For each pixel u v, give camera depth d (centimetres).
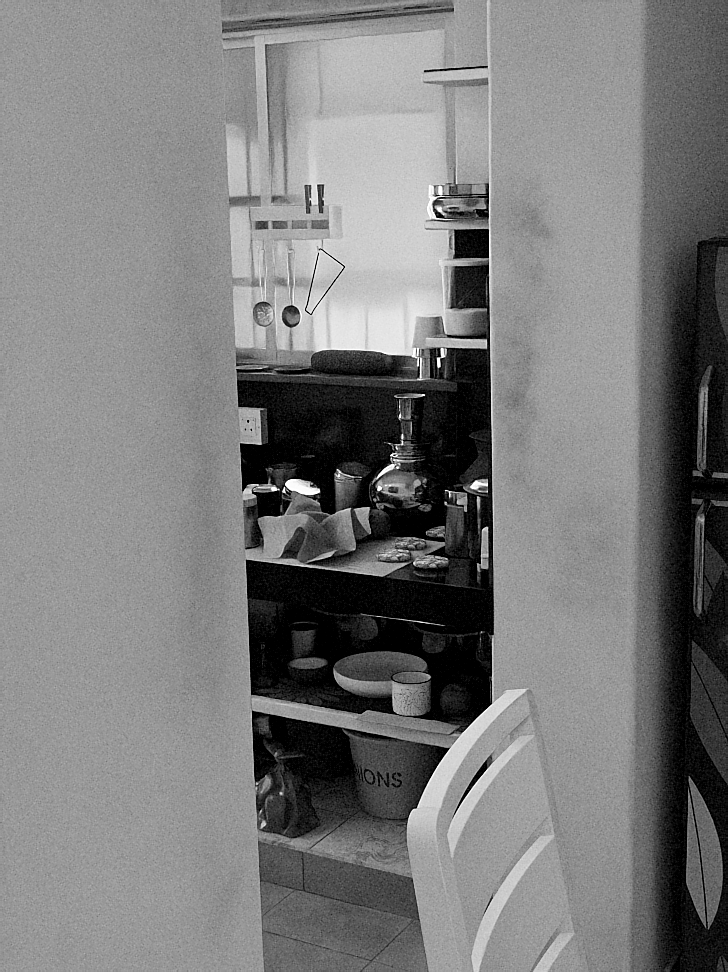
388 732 308.1
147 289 117.2
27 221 104.3
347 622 343.0
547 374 236.8
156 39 115.6
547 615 245.4
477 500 289.9
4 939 108.4
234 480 130.5
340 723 314.0
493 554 248.7
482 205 312.4
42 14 103.9
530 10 226.3
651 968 262.3
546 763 166.4
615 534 236.3
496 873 149.2
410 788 333.6
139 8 113.4
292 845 324.4
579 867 251.8
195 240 122.4
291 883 326.5
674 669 259.6
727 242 227.4
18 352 104.6
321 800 347.9
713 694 243.0
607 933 251.6
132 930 122.4
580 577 241.0
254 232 369.8
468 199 312.9
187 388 123.1
